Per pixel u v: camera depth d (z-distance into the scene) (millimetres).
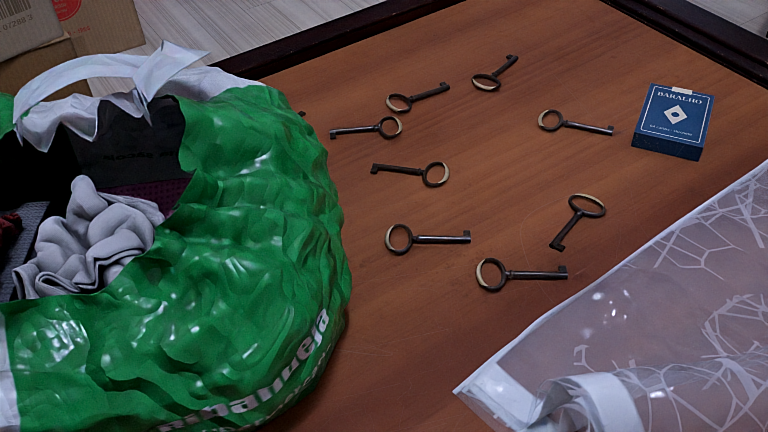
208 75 561
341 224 580
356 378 551
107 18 1432
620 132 750
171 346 440
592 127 747
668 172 704
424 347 569
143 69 506
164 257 448
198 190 474
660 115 736
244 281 449
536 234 651
